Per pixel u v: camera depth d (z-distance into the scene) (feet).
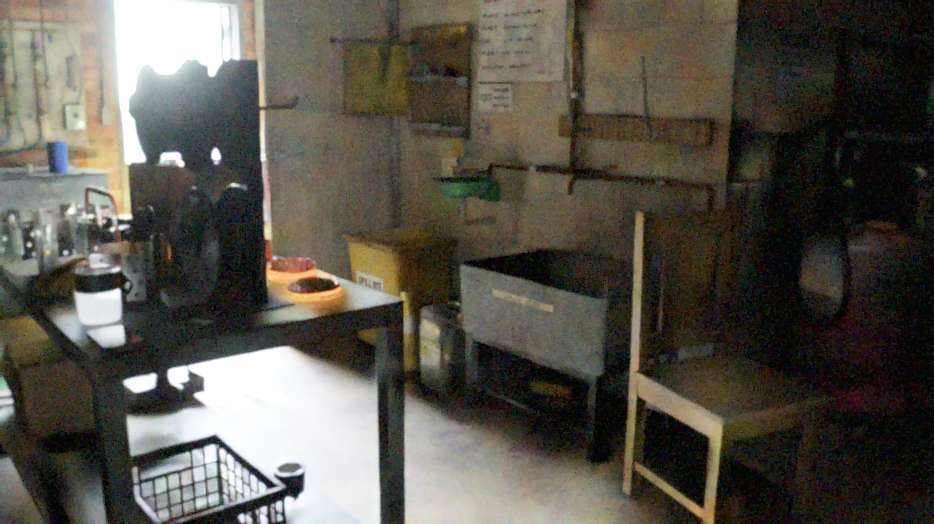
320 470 9.157
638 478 8.587
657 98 10.386
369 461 9.410
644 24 10.390
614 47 10.822
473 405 11.172
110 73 17.095
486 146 13.120
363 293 6.134
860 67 11.815
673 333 8.424
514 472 9.177
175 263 6.563
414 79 13.256
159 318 5.360
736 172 9.883
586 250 11.698
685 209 10.270
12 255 7.050
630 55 10.632
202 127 5.025
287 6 13.178
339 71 14.085
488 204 13.264
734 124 9.676
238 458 6.477
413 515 8.186
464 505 8.407
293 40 13.360
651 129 10.430
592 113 11.277
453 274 14.238
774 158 10.471
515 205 12.758
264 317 5.425
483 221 12.995
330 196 14.379
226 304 5.753
